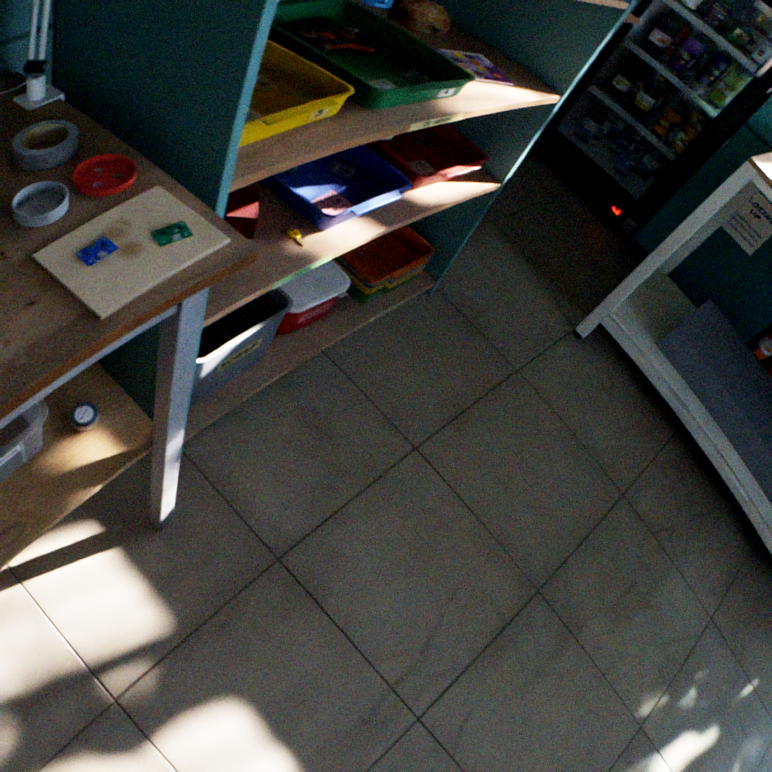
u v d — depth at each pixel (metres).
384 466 1.382
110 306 0.496
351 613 1.310
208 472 1.289
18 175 0.504
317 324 1.338
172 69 0.480
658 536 1.545
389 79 0.707
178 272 0.523
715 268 1.504
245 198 0.870
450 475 1.417
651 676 1.467
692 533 1.583
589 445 1.536
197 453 1.290
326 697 1.272
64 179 0.515
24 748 1.125
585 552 1.474
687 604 1.535
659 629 1.496
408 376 1.438
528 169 1.736
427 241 1.361
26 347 0.480
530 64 0.799
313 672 1.274
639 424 1.601
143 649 1.205
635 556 1.513
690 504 1.600
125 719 1.178
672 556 1.547
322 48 0.666
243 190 0.873
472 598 1.379
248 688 1.240
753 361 1.468
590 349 1.608
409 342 1.458
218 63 0.442
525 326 1.561
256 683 1.245
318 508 1.330
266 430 1.333
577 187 1.785
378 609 1.325
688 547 1.569
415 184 1.004
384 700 1.297
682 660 1.501
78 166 0.511
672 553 1.549
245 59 0.421
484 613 1.380
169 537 1.250
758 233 1.290
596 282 1.682
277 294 1.126
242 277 0.899
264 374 1.287
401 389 1.427
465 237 1.274
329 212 0.960
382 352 1.434
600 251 1.725
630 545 1.515
